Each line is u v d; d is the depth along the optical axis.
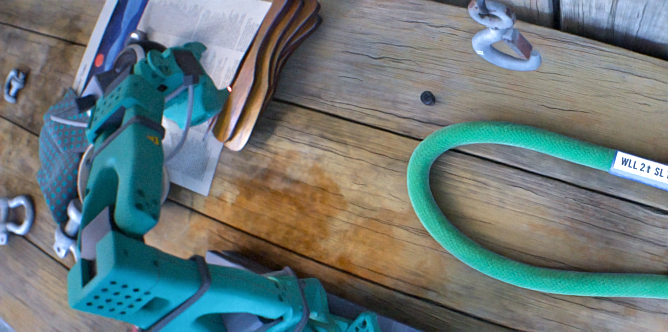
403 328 0.423
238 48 0.507
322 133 0.492
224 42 0.509
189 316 0.250
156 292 0.216
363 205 0.483
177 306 0.236
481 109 0.491
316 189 0.486
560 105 0.490
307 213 0.483
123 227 0.207
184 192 0.490
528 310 0.468
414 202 0.462
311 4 0.472
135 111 0.253
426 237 0.478
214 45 0.509
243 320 0.298
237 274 0.272
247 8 0.513
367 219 0.481
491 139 0.470
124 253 0.198
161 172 0.241
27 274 0.484
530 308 0.468
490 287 0.471
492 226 0.478
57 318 0.476
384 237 0.479
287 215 0.484
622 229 0.474
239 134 0.472
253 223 0.483
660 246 0.472
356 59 0.501
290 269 0.359
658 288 0.447
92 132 0.249
